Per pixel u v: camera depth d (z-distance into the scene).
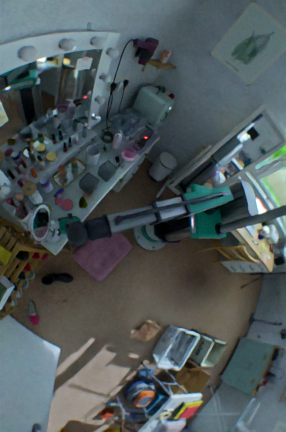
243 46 0.420
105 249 1.011
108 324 1.220
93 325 1.163
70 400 0.672
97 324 1.181
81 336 1.078
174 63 0.825
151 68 0.820
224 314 1.796
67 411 0.563
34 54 0.157
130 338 1.246
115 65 0.548
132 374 1.085
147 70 0.812
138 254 1.564
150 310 1.426
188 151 1.561
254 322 1.956
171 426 0.363
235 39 0.403
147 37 0.450
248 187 0.784
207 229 0.797
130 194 1.730
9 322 0.754
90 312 1.197
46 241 0.606
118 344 1.179
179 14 0.319
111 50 0.358
